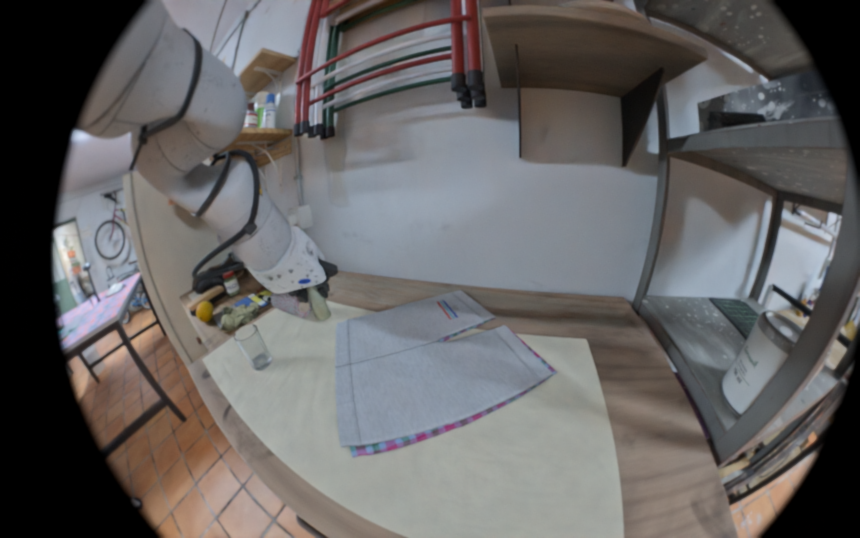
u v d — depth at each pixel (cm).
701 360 18.5
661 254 37.5
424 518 9.7
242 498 26.1
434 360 27.9
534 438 16.9
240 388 18.1
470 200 45.9
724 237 29.4
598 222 40.1
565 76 26.7
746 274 28.1
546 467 13.7
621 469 11.1
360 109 44.1
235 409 14.8
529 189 41.9
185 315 51.7
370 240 56.5
